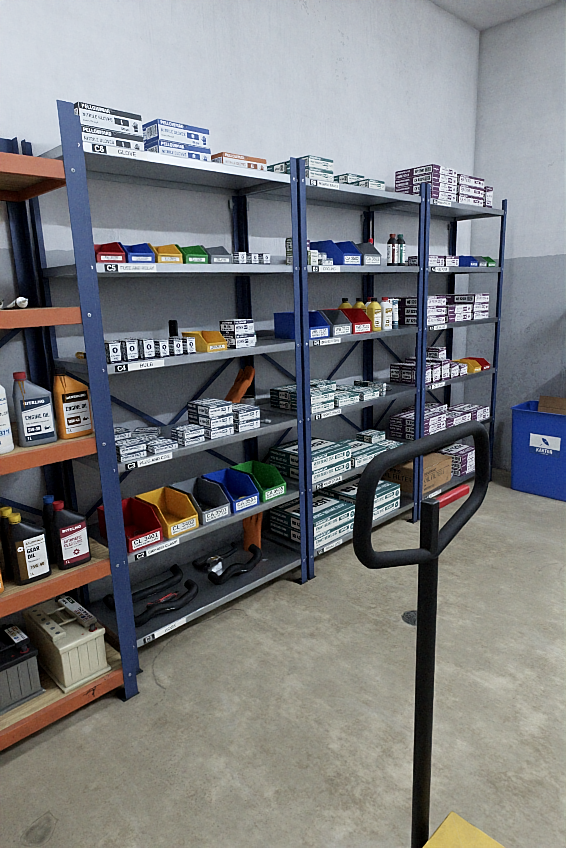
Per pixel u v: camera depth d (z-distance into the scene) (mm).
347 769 1729
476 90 4054
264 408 2894
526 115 3854
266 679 2143
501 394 4358
